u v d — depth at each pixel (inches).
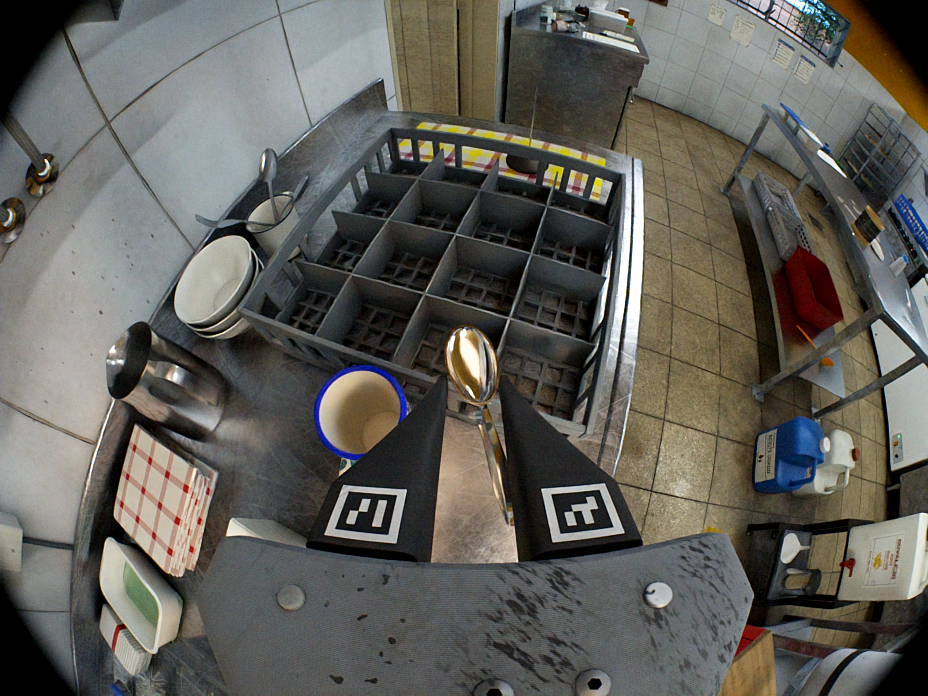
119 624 6.90
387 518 2.95
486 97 58.87
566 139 25.31
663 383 52.02
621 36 50.37
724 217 72.42
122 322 11.15
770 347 55.20
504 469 5.45
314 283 17.24
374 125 26.50
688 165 82.72
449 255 16.24
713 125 100.67
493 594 1.97
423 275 18.33
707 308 58.83
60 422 7.35
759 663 9.59
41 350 6.05
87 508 8.34
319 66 17.41
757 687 8.51
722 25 59.21
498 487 6.24
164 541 9.68
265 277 14.09
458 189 18.12
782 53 52.90
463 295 17.46
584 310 17.59
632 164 24.09
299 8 12.22
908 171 34.74
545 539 2.75
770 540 38.30
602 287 16.82
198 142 12.04
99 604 7.03
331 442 10.22
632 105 100.72
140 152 8.77
